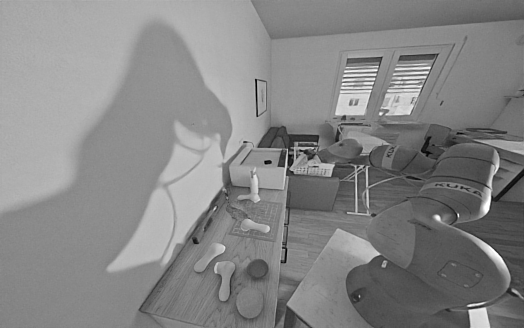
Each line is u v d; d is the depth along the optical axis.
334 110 3.002
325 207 1.844
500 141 2.184
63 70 0.330
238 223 0.884
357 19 1.925
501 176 2.008
